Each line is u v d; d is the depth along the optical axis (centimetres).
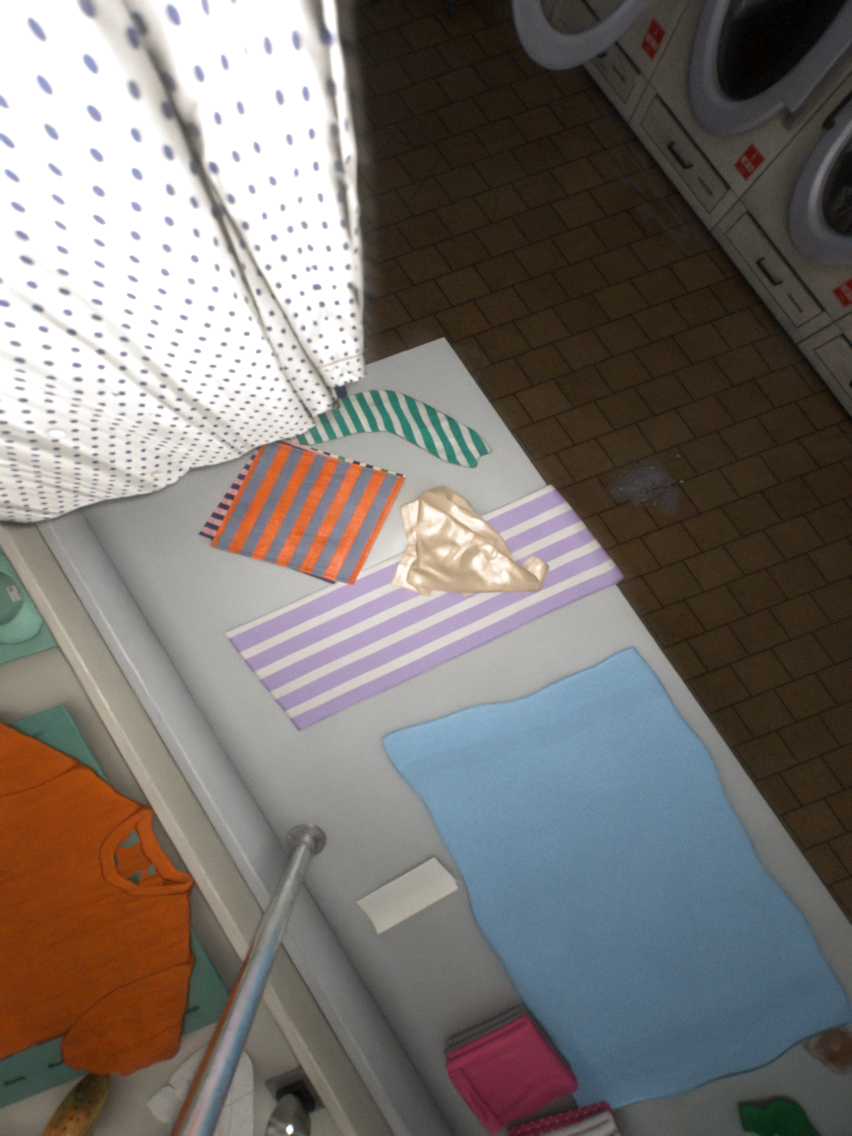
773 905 52.0
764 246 142.2
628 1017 51.1
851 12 98.1
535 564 55.1
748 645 143.7
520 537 56.1
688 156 146.6
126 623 51.4
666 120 146.2
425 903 51.4
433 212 156.7
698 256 155.2
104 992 49.0
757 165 131.7
